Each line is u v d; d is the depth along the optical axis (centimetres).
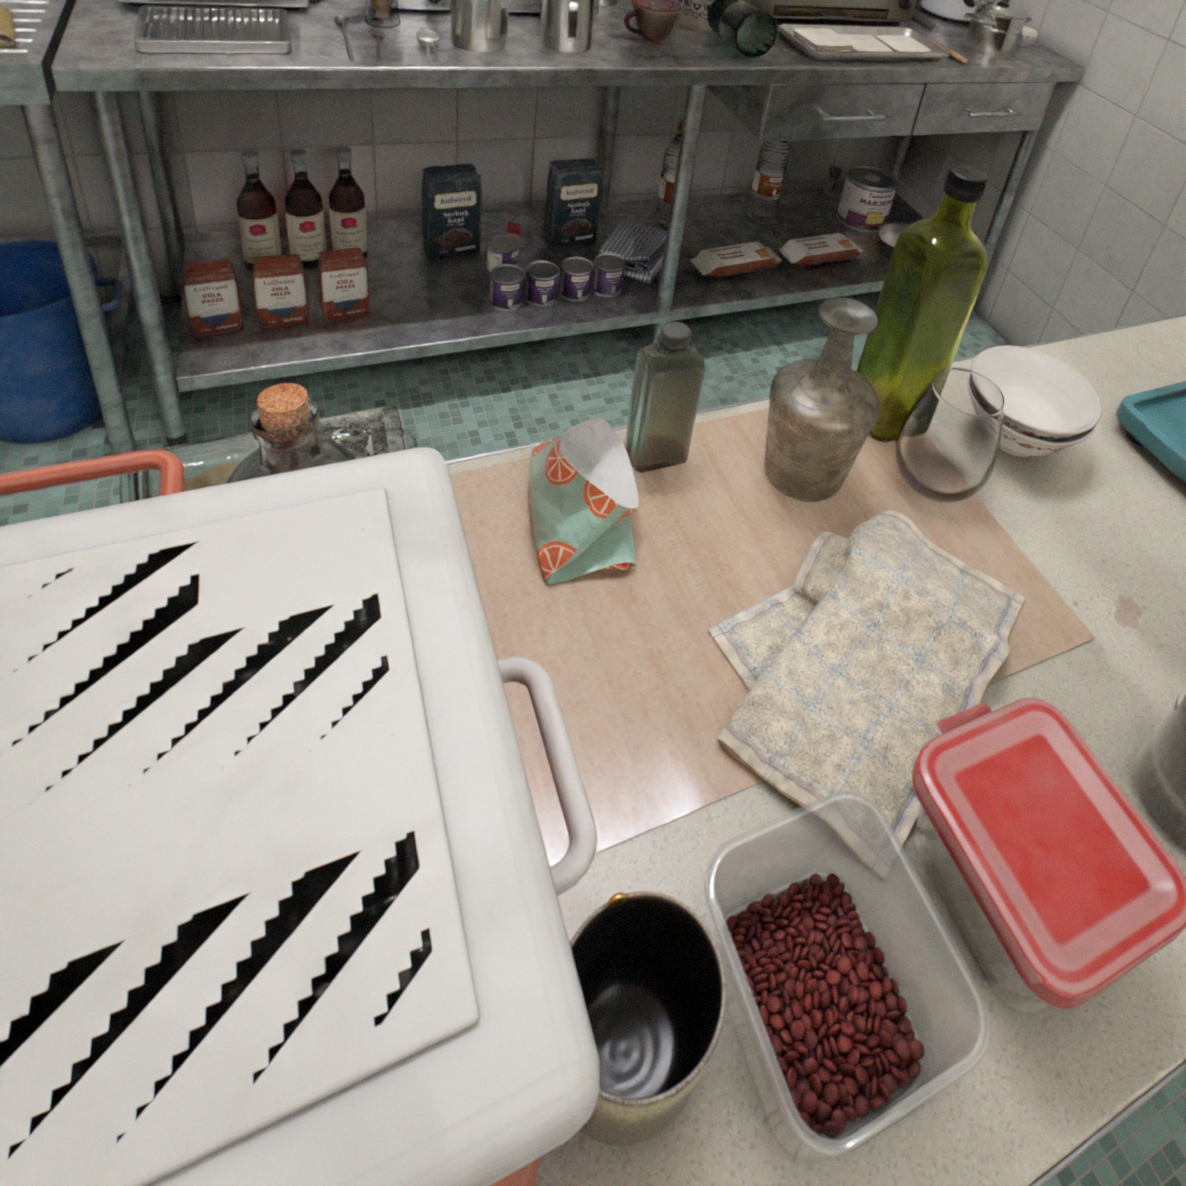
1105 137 229.3
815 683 61.1
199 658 34.0
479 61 162.3
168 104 195.3
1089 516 82.7
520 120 234.6
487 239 229.3
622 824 53.1
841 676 62.7
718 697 60.9
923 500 80.5
